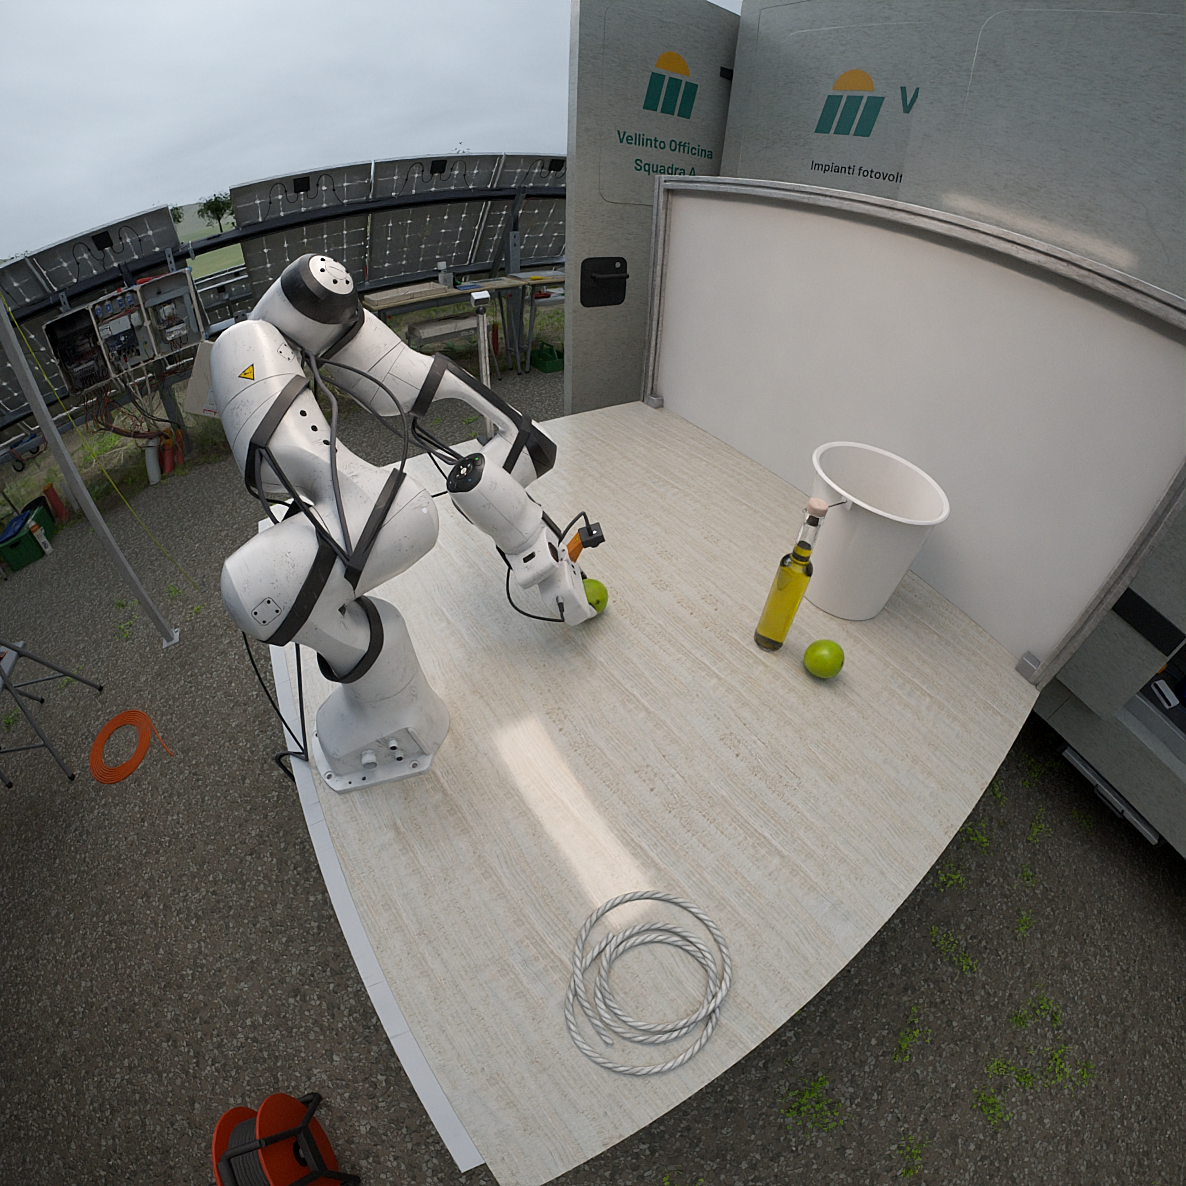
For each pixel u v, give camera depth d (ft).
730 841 1.960
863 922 1.632
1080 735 3.481
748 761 2.253
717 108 4.268
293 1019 2.682
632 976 1.539
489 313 18.731
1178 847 2.482
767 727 2.393
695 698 2.524
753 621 2.932
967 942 3.144
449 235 11.497
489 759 2.237
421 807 2.032
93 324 6.279
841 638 2.841
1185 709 2.821
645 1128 2.319
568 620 2.513
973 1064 2.294
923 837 1.889
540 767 2.220
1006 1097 1.994
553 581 2.475
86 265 5.755
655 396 5.168
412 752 2.155
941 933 3.265
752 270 3.485
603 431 4.719
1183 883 2.877
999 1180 1.506
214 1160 1.280
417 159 8.315
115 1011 2.235
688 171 4.761
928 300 2.404
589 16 2.940
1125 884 3.112
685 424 4.928
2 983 1.953
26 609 5.735
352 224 9.446
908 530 2.369
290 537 1.384
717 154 4.746
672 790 2.148
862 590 2.748
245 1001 2.689
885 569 2.596
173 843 3.595
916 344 2.628
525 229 12.535
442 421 10.392
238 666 5.362
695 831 1.999
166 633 5.445
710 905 1.751
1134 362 1.464
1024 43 1.508
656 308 4.520
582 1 2.793
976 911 3.350
